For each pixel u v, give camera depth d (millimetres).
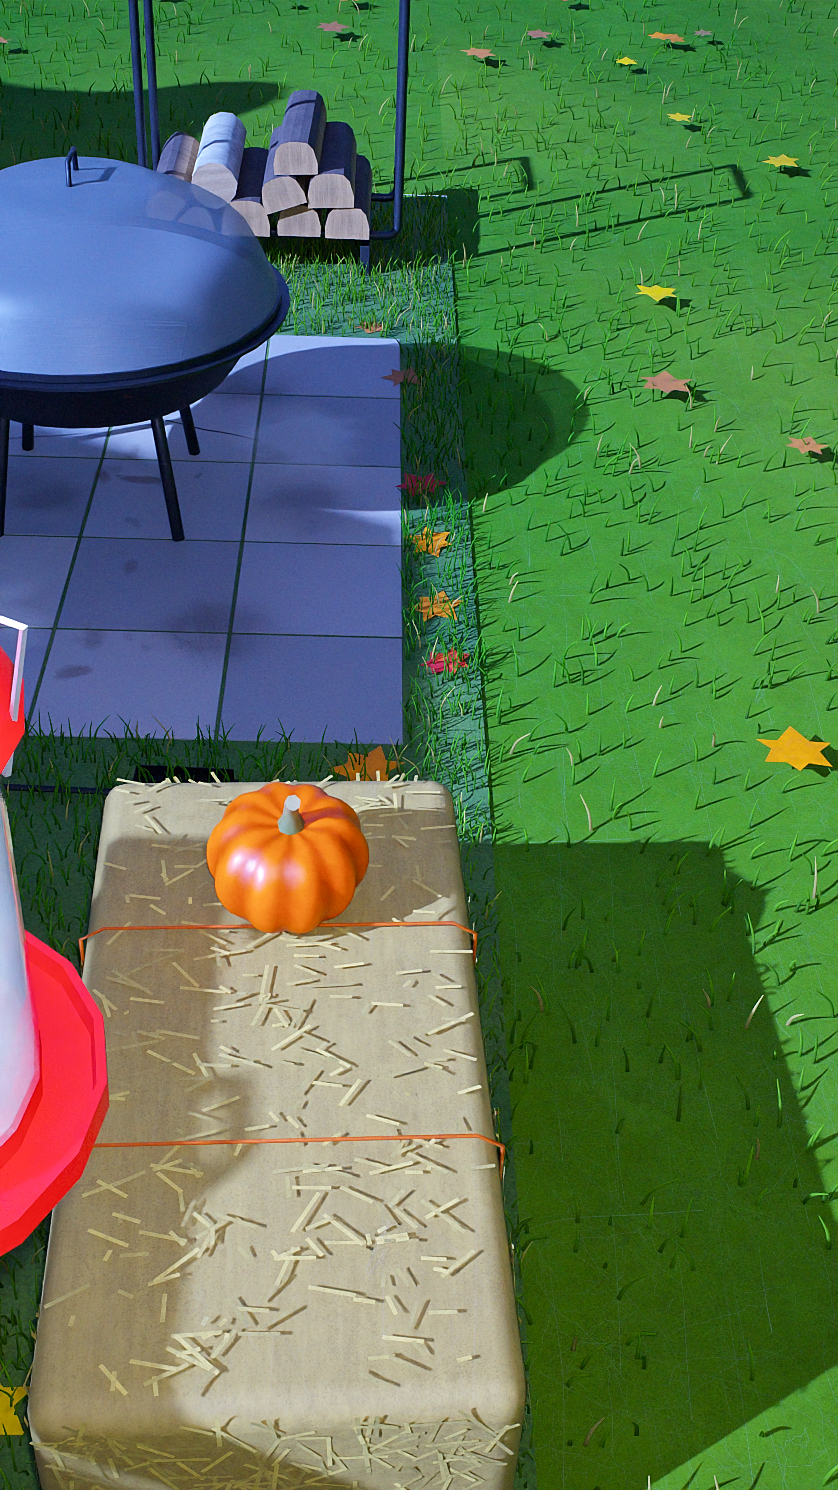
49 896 2398
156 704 2760
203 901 1919
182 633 2924
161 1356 1468
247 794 1868
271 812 1851
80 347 2749
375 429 3545
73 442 3447
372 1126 1675
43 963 717
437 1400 1453
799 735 2707
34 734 2636
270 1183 1616
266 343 3851
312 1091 1707
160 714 2740
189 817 2032
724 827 2530
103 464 3380
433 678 2853
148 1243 1558
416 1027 1781
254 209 4052
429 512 3196
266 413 3582
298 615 2982
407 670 2868
